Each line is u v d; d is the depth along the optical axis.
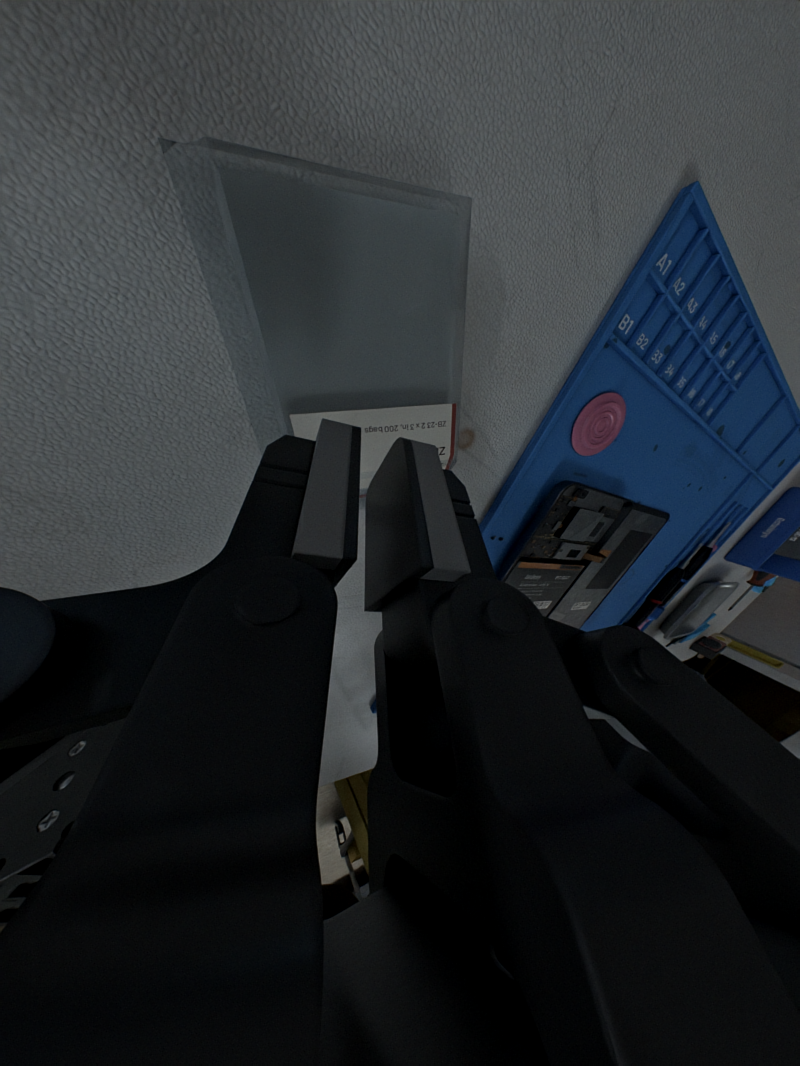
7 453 0.071
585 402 0.138
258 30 0.057
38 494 0.076
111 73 0.053
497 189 0.085
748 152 0.113
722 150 0.108
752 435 0.226
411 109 0.070
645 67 0.086
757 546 0.355
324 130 0.066
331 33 0.060
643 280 0.115
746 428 0.220
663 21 0.082
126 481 0.083
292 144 0.065
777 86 0.105
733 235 0.129
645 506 0.211
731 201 0.120
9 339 0.063
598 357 0.128
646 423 0.166
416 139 0.073
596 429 0.147
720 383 0.177
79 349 0.067
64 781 0.096
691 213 0.113
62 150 0.055
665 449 0.188
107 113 0.055
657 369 0.148
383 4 0.061
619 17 0.078
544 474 0.151
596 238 0.104
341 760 0.217
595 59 0.080
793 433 0.257
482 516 0.151
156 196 0.061
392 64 0.066
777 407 0.219
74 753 0.104
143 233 0.063
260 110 0.061
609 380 0.138
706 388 0.170
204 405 0.082
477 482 0.138
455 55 0.069
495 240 0.092
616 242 0.108
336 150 0.069
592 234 0.103
